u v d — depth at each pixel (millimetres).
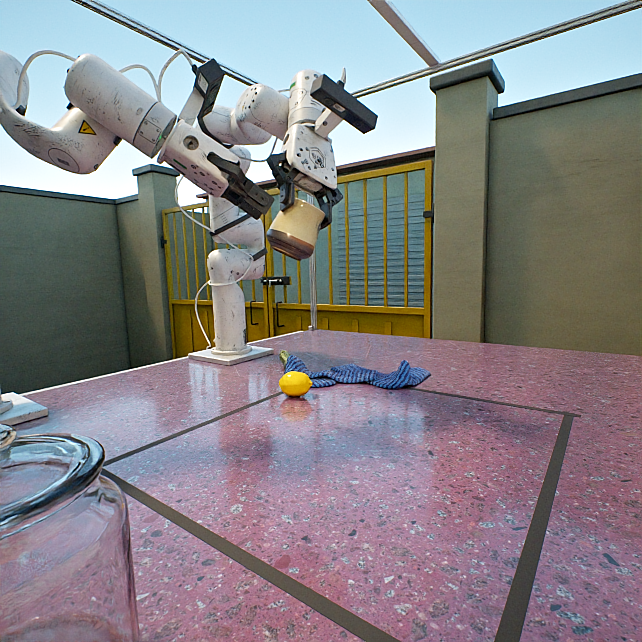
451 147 1921
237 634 289
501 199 1877
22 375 3265
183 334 3440
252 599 320
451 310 2017
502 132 1840
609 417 670
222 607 313
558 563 349
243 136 933
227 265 1156
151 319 3590
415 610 305
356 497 457
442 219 1988
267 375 1000
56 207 3402
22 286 3232
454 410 723
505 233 1885
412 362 1093
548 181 1760
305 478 502
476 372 973
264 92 751
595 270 1701
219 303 1176
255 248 1214
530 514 418
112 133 609
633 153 1583
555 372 953
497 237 1907
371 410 735
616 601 308
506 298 1917
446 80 1874
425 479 492
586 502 436
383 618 299
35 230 3286
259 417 715
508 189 1855
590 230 1694
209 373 1036
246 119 788
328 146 720
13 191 3138
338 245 6587
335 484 486
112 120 549
